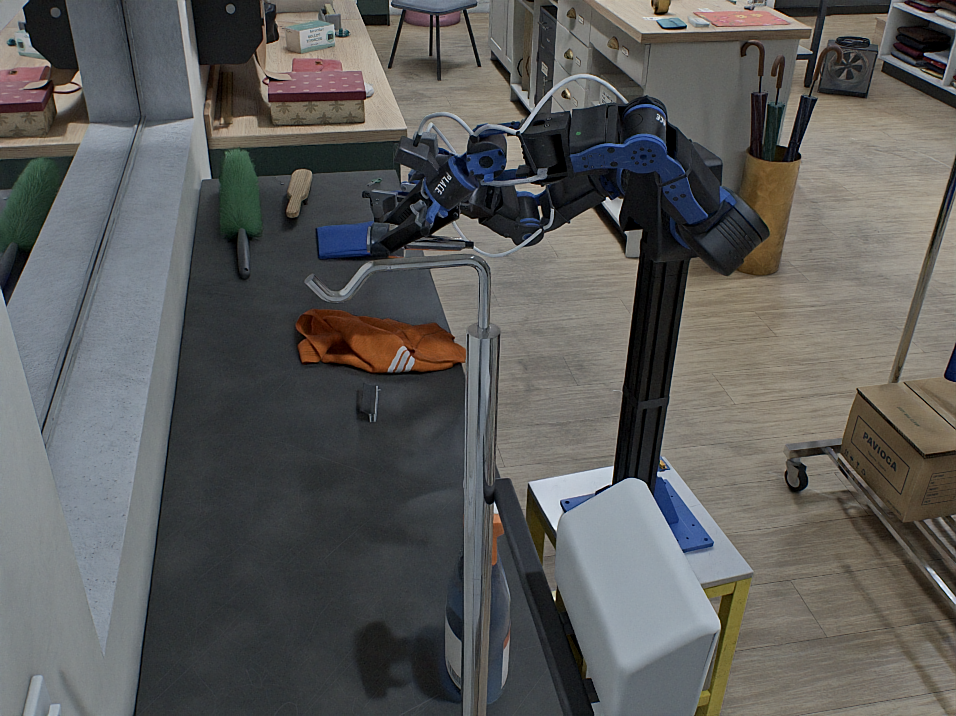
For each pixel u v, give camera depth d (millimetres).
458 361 1559
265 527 1230
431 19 6449
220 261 1876
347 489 1297
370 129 2566
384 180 2256
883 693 2126
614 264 3929
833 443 2684
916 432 2365
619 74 4218
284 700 1005
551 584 2387
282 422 1425
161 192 1830
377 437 1398
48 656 714
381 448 1376
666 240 1464
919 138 5367
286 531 1224
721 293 3731
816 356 3344
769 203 3706
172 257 1616
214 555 1185
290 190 2103
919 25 6442
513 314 3554
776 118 3524
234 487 1296
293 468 1333
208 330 1649
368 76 2995
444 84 6074
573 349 3350
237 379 1521
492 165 1297
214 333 1641
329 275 1834
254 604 1118
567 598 562
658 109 1245
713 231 1337
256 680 1026
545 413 3016
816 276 3874
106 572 977
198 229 2000
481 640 735
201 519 1240
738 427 2973
